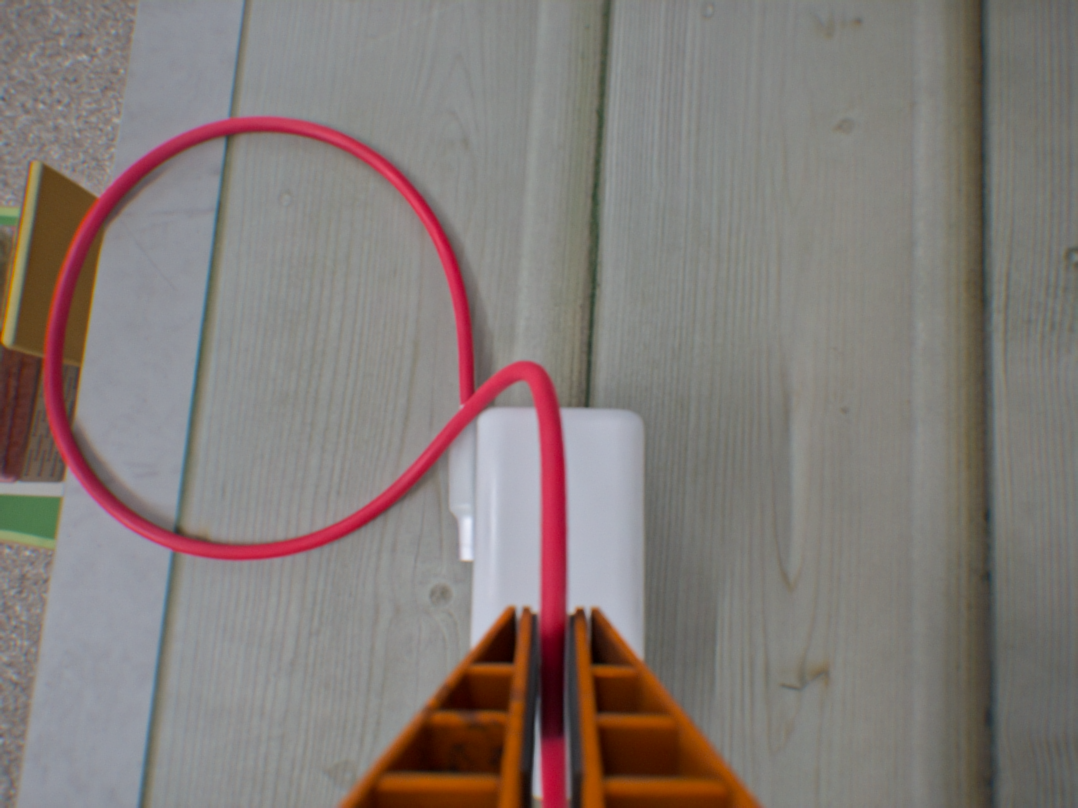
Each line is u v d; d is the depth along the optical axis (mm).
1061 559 195
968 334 203
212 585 198
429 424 203
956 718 190
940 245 207
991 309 204
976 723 190
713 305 206
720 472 200
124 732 196
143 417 208
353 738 192
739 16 217
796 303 205
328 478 202
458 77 217
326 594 197
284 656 196
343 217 212
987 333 203
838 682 192
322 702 194
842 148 211
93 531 204
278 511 201
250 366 206
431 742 82
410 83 217
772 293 206
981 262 206
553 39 217
